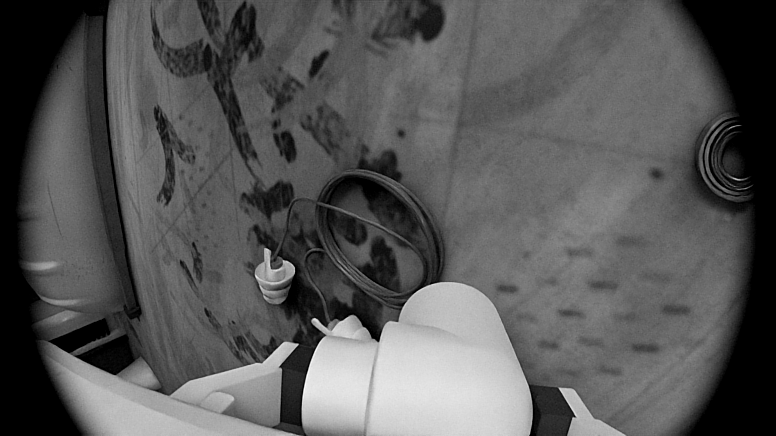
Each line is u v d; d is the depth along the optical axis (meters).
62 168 0.432
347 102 0.180
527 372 0.170
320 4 0.168
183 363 0.603
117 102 0.386
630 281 0.127
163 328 0.603
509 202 0.147
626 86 0.107
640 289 0.126
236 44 0.216
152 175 0.380
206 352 0.480
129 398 0.053
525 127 0.133
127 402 0.051
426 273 0.185
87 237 0.526
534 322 0.158
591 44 0.109
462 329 0.090
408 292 0.193
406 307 0.124
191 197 0.331
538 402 0.083
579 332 0.147
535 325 0.159
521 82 0.128
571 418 0.077
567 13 0.110
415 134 0.162
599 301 0.137
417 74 0.152
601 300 0.136
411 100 0.158
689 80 0.095
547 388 0.090
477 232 0.161
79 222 0.500
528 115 0.130
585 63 0.113
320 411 0.079
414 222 0.180
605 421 0.151
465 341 0.084
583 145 0.122
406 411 0.071
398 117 0.165
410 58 0.151
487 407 0.070
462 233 0.165
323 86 0.185
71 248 0.513
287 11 0.182
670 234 0.113
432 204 0.170
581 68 0.114
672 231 0.113
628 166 0.115
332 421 0.078
